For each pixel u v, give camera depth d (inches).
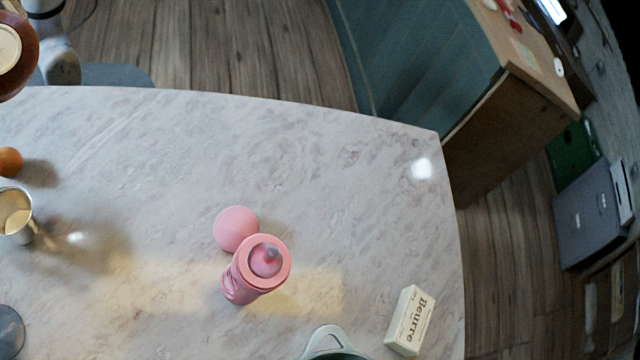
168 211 24.68
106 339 22.31
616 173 24.07
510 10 25.35
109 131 26.54
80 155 26.00
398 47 45.86
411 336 20.12
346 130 26.50
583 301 41.23
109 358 21.96
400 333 20.24
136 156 25.90
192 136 26.32
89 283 23.36
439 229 23.92
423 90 41.00
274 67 63.98
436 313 21.96
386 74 50.90
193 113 26.90
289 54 64.86
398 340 20.10
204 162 25.69
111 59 64.44
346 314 22.35
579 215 41.93
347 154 25.85
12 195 22.54
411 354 20.16
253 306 22.74
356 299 22.62
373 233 23.97
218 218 23.49
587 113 41.23
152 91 27.54
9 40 10.91
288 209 24.60
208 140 26.21
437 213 24.33
